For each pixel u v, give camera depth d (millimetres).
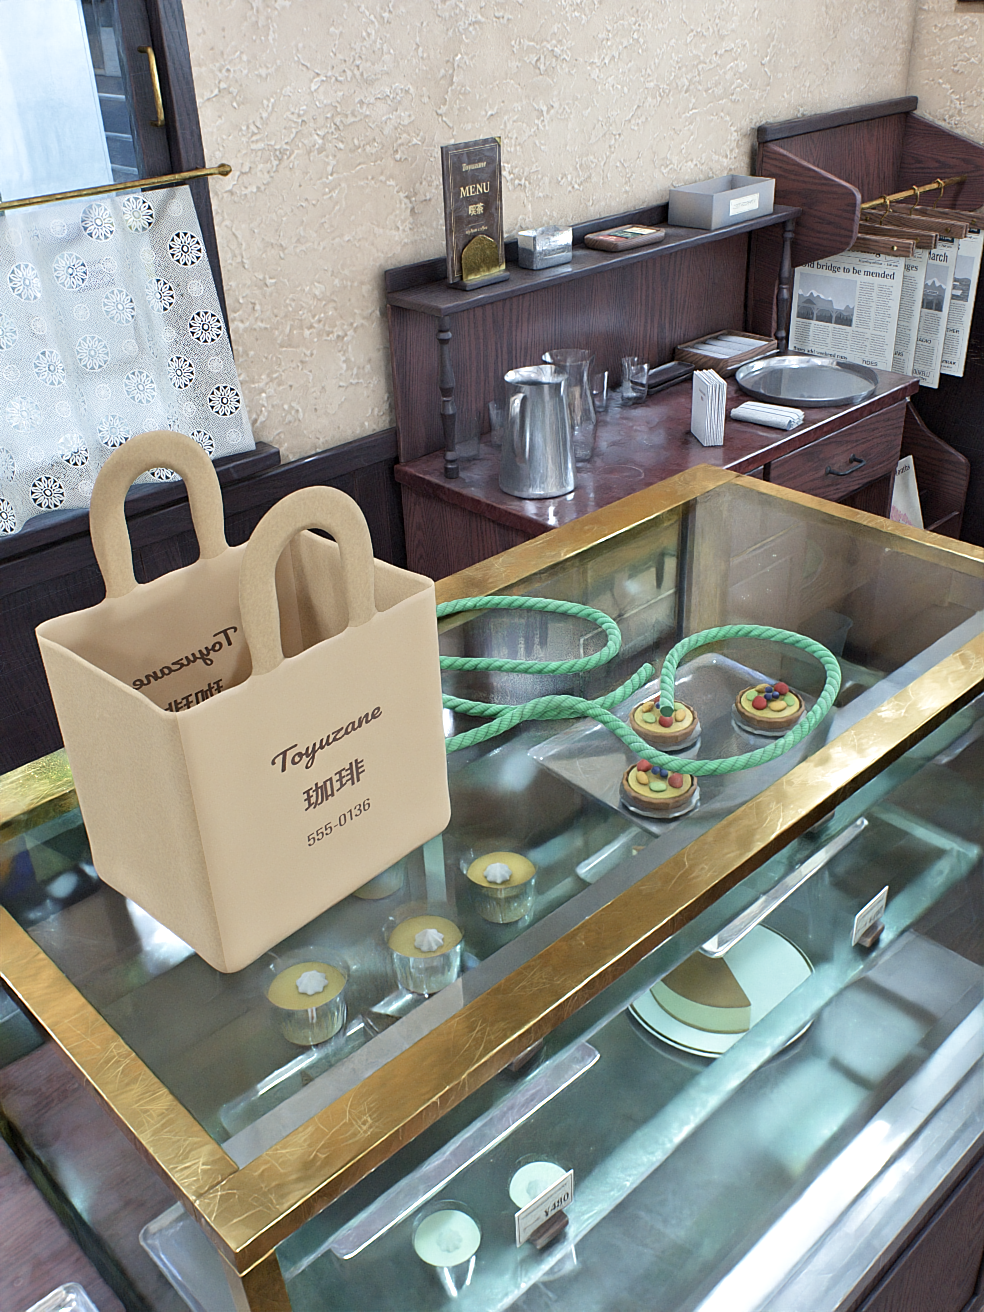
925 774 2856
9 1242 951
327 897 830
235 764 731
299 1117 715
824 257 2740
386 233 2172
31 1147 1082
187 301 1919
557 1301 1143
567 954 792
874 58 2990
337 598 901
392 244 2189
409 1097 699
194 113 1854
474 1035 736
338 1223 839
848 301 2857
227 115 1891
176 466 820
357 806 826
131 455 792
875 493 2815
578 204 2471
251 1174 659
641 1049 1397
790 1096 1333
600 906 860
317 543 890
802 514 1397
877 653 3336
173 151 1873
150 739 722
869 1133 1274
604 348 2623
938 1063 1349
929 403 3393
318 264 2097
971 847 1412
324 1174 657
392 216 2168
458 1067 716
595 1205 1034
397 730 832
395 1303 1147
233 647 907
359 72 2024
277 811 771
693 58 2555
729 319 2891
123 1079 718
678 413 2523
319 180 2042
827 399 2505
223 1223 634
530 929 843
